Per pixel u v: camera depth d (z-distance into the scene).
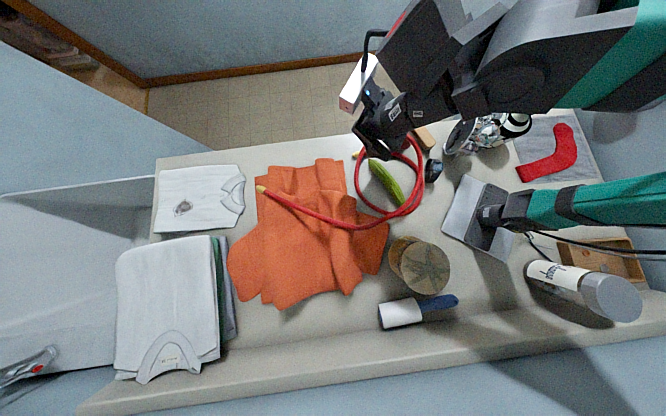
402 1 1.201
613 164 0.429
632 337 0.301
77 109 0.676
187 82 1.580
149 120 0.930
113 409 0.290
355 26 1.317
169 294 0.346
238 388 0.294
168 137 1.021
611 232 0.421
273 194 0.379
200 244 0.350
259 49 1.389
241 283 0.382
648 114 0.372
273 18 1.198
